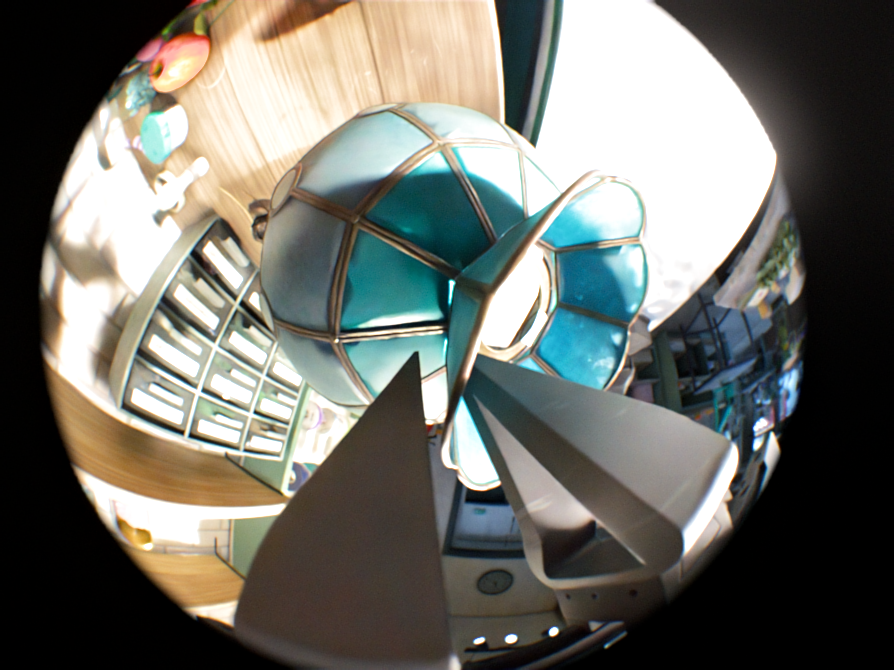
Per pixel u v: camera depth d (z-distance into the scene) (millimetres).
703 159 104
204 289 247
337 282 84
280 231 87
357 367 100
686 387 1343
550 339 130
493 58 101
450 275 91
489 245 94
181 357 219
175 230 306
